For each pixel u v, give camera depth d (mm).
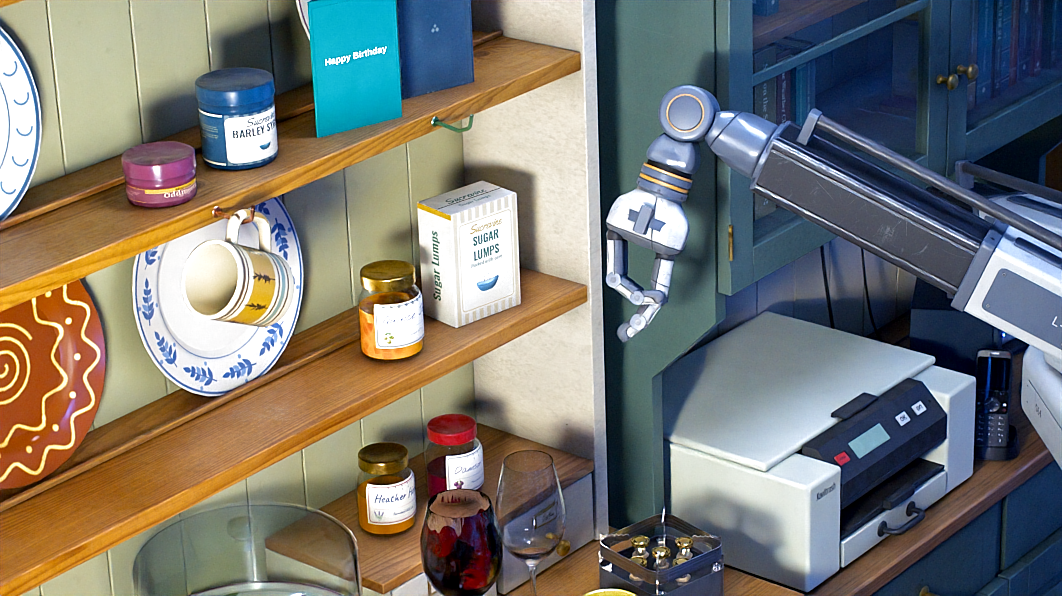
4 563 2519
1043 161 3963
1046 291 2804
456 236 2964
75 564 2550
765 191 2893
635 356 3271
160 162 2566
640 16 3086
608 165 3196
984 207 2833
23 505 2631
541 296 3084
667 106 2903
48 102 2638
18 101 2568
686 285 3177
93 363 2720
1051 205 3311
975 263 2821
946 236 2832
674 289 3192
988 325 3650
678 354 3223
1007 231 2857
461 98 2859
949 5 3391
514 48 3020
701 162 3099
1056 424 3109
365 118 2781
